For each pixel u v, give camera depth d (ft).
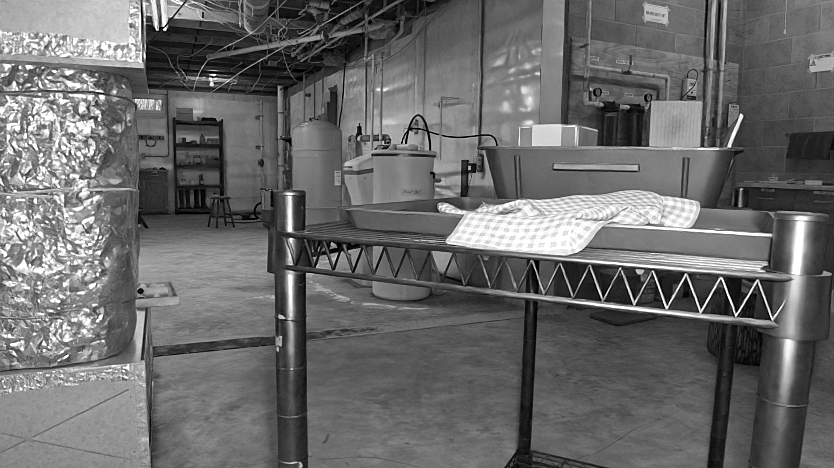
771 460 1.236
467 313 12.113
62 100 4.755
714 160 2.467
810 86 13.095
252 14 14.307
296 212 1.831
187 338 9.941
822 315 1.167
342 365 8.767
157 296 7.389
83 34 4.651
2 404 4.776
